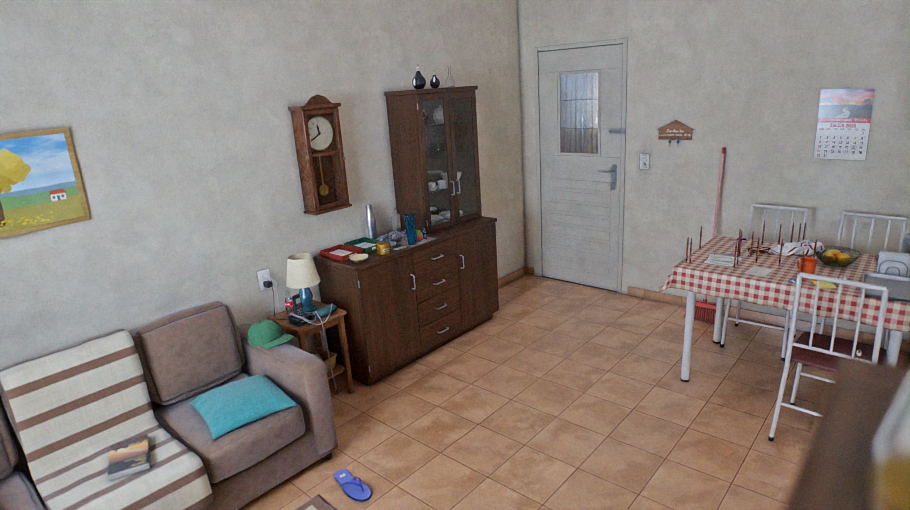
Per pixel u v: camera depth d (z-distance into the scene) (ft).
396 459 9.428
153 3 8.655
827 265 9.962
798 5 11.243
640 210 14.925
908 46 10.200
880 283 8.953
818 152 11.732
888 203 11.122
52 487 6.873
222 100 9.785
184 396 8.872
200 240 9.894
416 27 12.958
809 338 9.287
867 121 10.977
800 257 10.484
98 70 8.234
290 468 8.786
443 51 13.754
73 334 8.546
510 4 15.438
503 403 10.888
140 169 8.935
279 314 11.120
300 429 8.657
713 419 9.869
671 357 12.172
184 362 8.777
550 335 13.661
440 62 13.737
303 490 8.800
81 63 8.046
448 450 9.577
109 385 7.882
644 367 11.841
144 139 8.906
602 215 15.735
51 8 7.635
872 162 11.125
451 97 12.716
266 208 10.793
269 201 10.818
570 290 16.475
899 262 9.054
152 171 9.083
